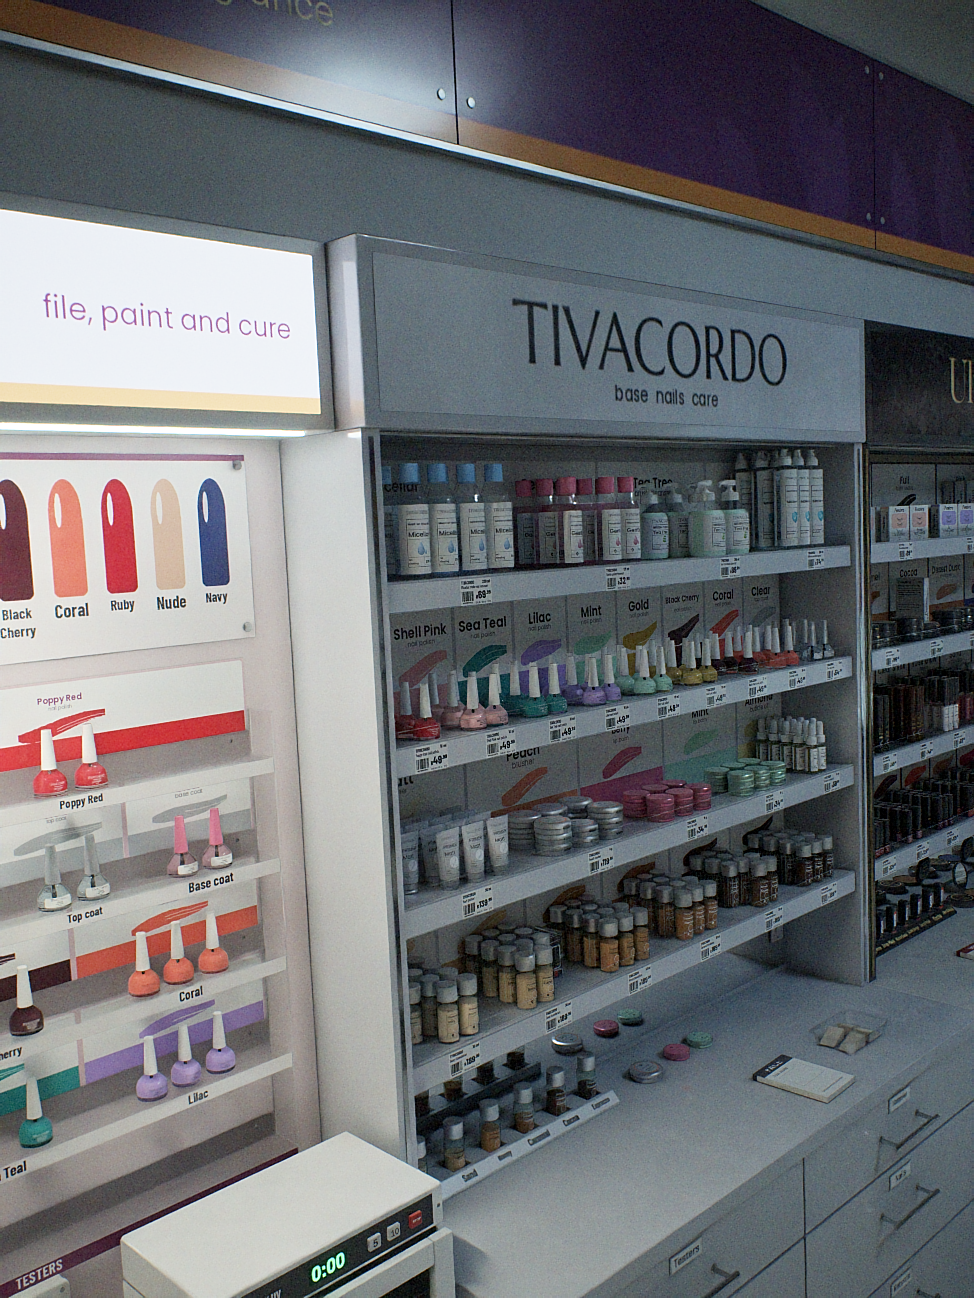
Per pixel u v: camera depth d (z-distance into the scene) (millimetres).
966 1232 2341
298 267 1515
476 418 1656
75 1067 1489
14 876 1427
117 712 1509
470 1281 1569
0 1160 1431
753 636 2312
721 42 2343
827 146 2621
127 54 1501
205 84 1574
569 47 2050
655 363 1918
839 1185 1993
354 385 1532
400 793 1829
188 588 1571
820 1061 2154
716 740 2389
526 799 2020
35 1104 1416
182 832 1538
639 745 2222
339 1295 1406
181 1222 1466
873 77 2743
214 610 1599
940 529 2690
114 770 1510
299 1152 1732
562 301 1763
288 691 1686
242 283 1461
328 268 1546
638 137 2184
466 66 1891
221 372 1446
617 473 2147
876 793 2842
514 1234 1669
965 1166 2325
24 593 1421
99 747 1494
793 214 2541
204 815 1600
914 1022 2300
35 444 1424
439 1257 1512
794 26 2514
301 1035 1726
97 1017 1507
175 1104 1524
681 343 1962
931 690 2774
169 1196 1589
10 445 1404
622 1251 1619
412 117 1819
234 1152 1656
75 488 1459
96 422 1342
